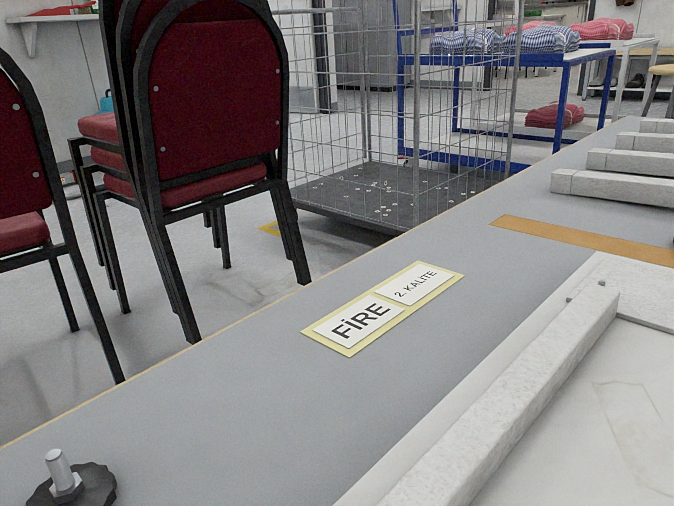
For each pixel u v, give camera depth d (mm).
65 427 362
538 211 689
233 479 311
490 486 266
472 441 263
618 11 4709
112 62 1122
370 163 2651
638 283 439
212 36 1153
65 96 3304
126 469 323
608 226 629
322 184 2360
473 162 2562
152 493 305
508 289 502
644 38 2970
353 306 486
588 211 678
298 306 496
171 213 1288
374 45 6147
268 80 1323
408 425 343
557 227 635
